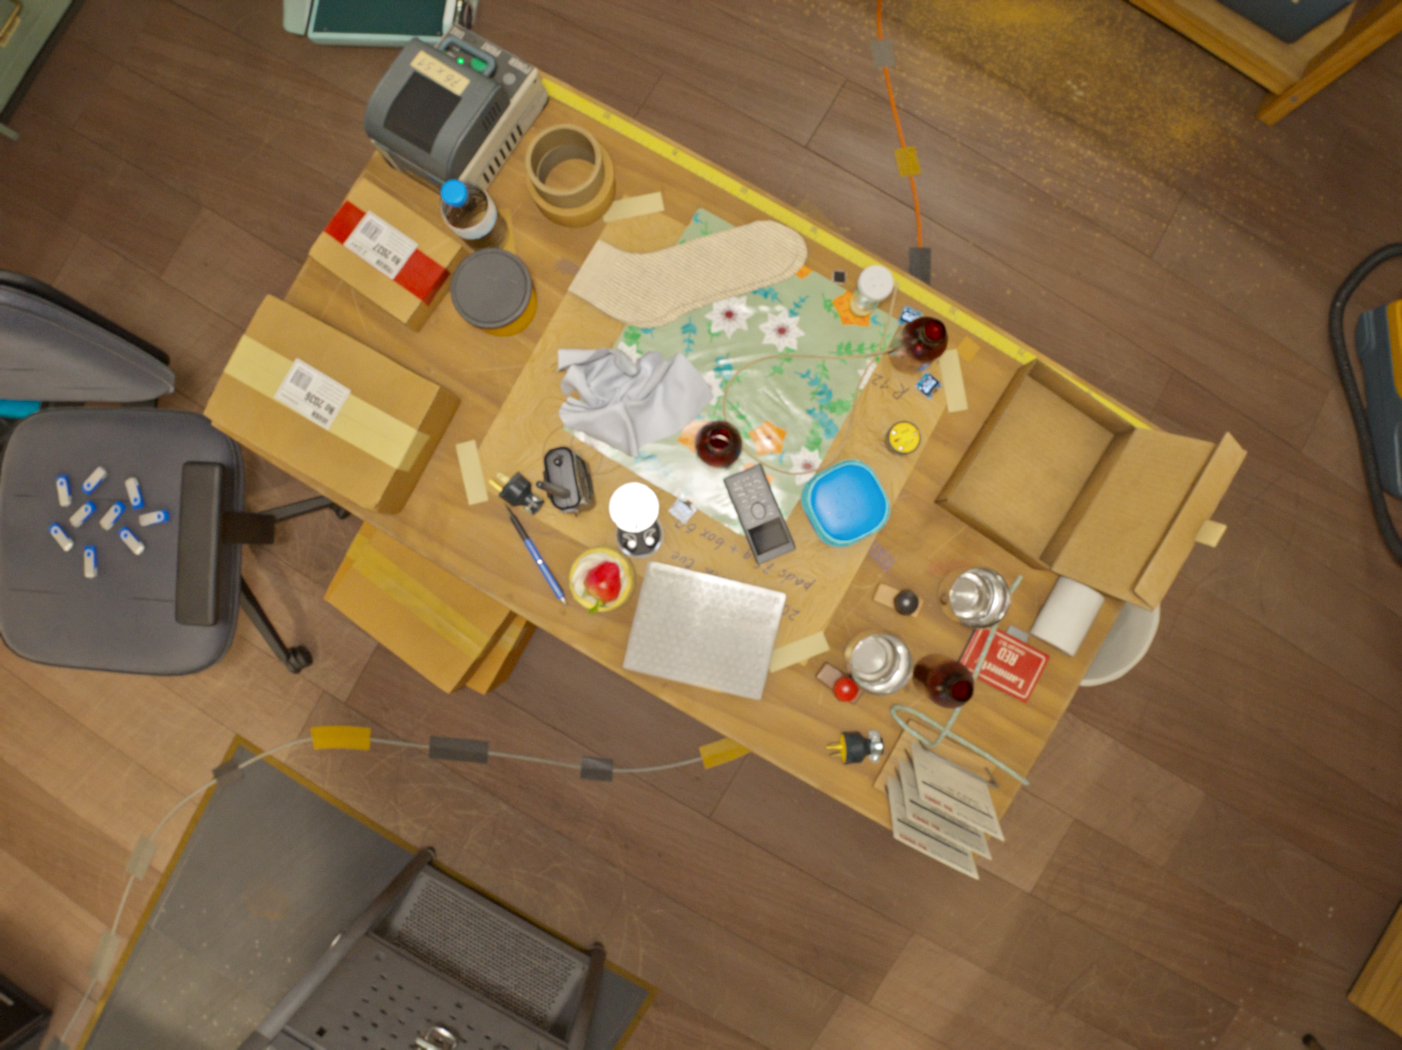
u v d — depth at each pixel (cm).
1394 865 200.6
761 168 206.3
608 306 117.9
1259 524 203.4
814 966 200.7
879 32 207.1
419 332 118.7
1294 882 200.7
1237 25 188.2
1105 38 207.1
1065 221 205.7
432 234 113.3
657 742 202.4
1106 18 207.2
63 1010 200.8
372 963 142.5
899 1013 200.2
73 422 157.9
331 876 201.7
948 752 115.6
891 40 207.2
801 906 201.1
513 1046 141.5
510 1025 146.8
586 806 202.0
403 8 196.3
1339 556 203.0
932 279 205.4
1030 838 201.4
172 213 206.6
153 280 206.2
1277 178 205.9
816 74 206.9
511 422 118.3
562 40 207.4
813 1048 200.1
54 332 112.4
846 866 201.4
